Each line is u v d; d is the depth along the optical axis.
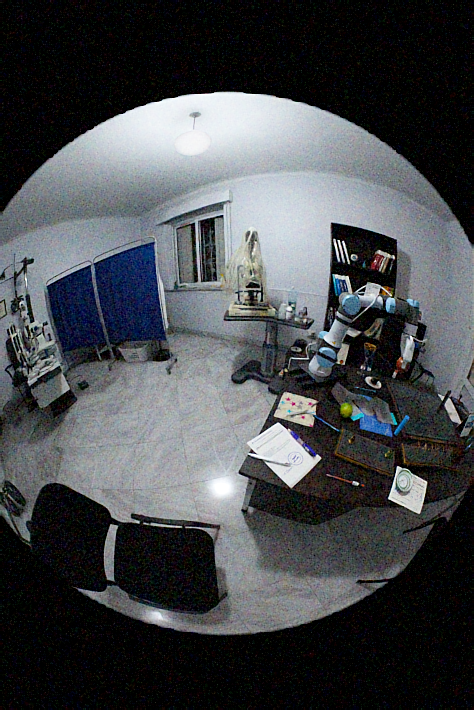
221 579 0.369
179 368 2.378
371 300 0.505
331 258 1.537
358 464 0.369
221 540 0.631
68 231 1.471
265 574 0.384
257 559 0.494
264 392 1.874
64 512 0.197
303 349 1.775
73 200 0.839
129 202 1.802
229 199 1.790
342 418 0.561
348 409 0.534
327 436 0.502
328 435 0.505
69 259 1.811
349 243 1.454
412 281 1.131
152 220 2.663
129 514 0.708
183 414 1.615
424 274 0.925
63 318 1.886
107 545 0.422
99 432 1.321
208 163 1.122
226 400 1.786
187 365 2.444
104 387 1.983
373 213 0.990
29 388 1.301
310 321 1.433
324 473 0.384
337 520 0.613
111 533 0.525
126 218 2.447
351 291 1.604
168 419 1.552
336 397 0.667
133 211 2.264
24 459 0.652
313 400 0.670
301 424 0.567
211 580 0.229
